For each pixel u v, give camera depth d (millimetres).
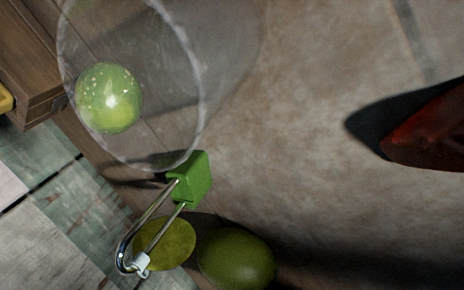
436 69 92
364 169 130
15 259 268
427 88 97
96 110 156
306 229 182
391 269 161
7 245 266
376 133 117
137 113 171
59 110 263
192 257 332
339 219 159
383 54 98
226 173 193
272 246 217
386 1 90
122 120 164
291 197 171
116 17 160
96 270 317
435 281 148
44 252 286
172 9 136
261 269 183
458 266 134
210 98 158
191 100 167
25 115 209
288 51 117
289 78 123
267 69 127
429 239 134
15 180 286
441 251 134
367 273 174
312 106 125
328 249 182
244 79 137
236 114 154
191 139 191
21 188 288
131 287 340
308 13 104
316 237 181
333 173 142
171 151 213
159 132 208
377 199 136
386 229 145
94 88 151
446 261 136
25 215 284
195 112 172
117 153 271
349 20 98
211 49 137
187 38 141
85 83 154
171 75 164
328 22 102
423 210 127
